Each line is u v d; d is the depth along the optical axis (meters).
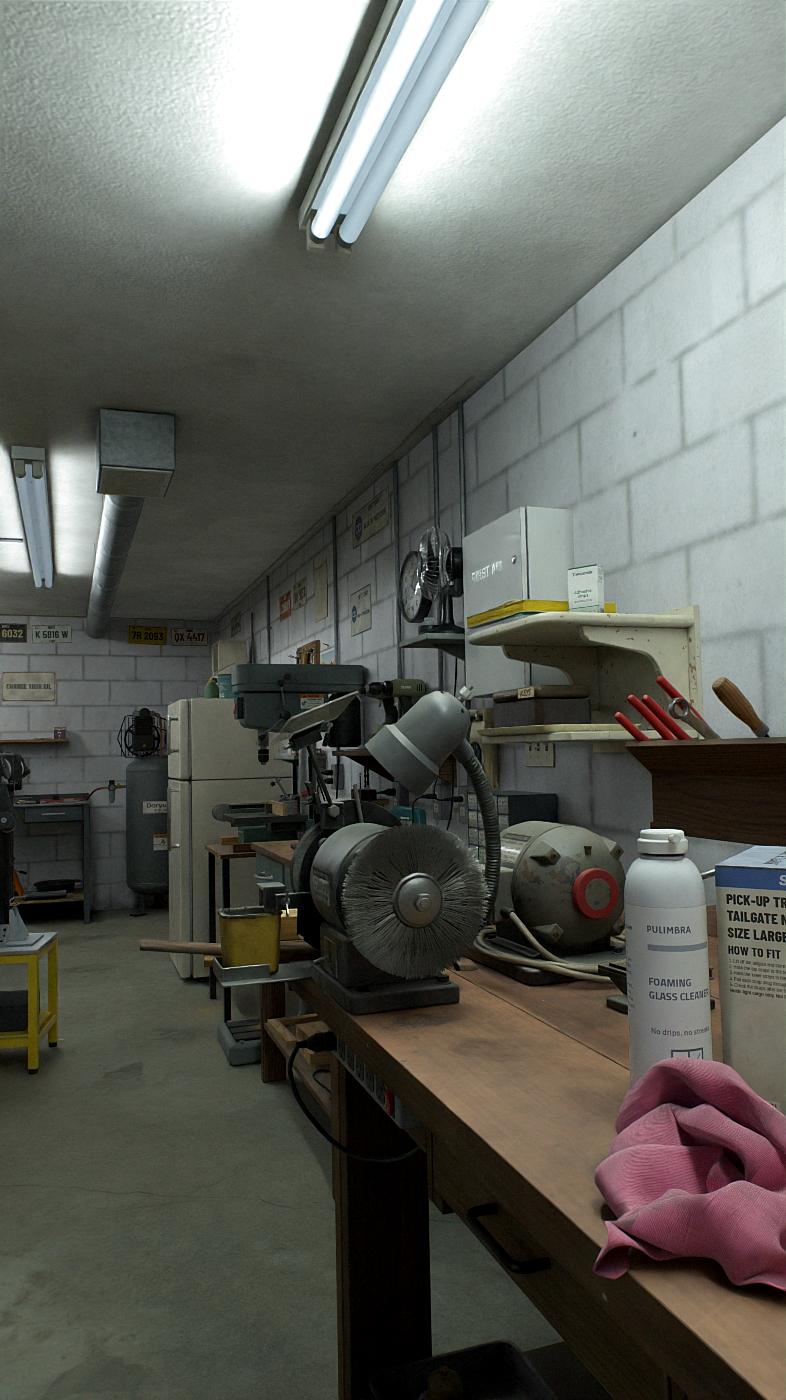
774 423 1.683
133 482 3.134
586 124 1.668
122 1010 4.425
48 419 3.067
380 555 3.798
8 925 3.708
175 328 2.432
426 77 1.420
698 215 1.886
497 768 2.754
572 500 2.356
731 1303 0.522
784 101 1.619
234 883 4.994
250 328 2.441
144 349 2.554
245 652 6.244
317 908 1.251
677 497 1.951
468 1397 1.386
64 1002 4.591
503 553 2.392
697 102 1.617
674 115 1.649
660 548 2.007
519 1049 0.969
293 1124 3.025
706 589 1.862
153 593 6.398
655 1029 0.729
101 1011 4.415
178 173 1.784
